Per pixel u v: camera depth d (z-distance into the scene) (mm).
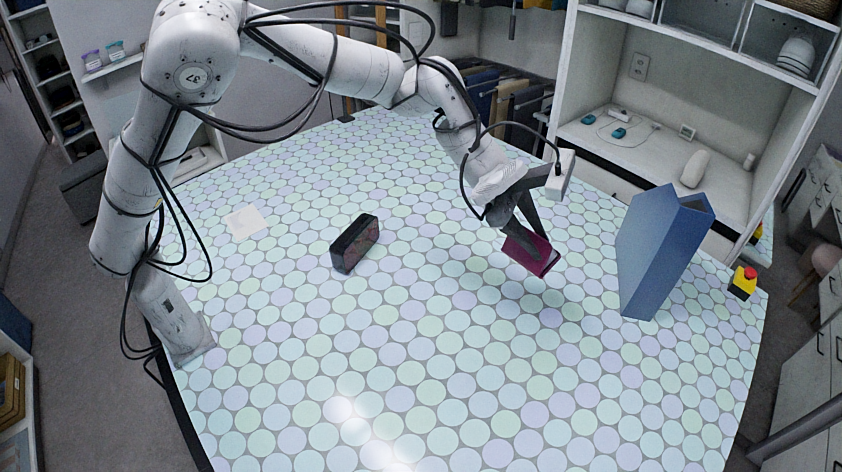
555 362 687
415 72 461
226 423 574
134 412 1259
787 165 693
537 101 1496
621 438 552
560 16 1531
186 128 318
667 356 674
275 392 634
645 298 707
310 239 958
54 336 1492
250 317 764
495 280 855
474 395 641
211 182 1184
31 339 1440
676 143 1271
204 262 888
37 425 1077
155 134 302
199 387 624
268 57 359
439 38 1762
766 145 1068
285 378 658
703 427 540
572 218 1030
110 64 1124
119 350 1492
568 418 594
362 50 383
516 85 1630
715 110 1194
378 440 575
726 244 939
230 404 605
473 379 666
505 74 1969
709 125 1245
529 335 738
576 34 1047
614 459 524
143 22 1147
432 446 568
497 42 1890
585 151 1261
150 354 604
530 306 796
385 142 1363
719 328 714
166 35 229
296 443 561
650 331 727
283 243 946
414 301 809
